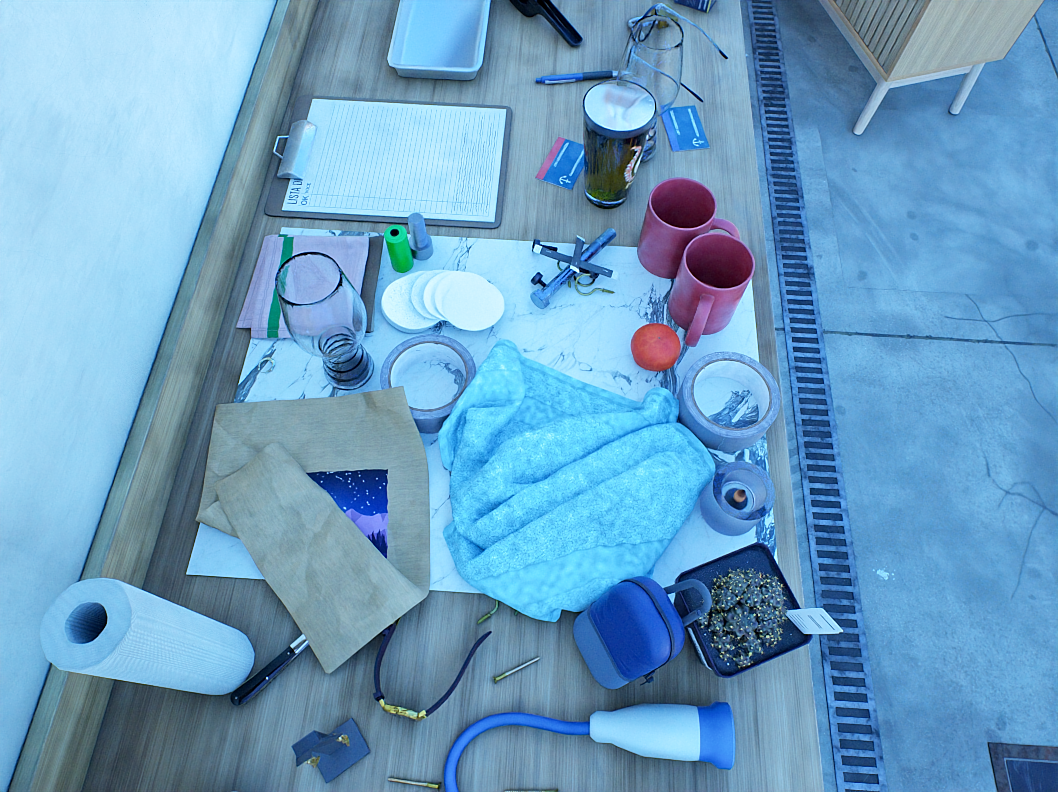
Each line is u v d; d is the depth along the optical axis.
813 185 2.119
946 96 2.293
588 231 0.945
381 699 0.663
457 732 0.676
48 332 0.599
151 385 0.746
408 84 1.065
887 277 1.972
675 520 0.743
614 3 1.154
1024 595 1.589
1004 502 1.686
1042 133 2.226
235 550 0.748
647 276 0.912
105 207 0.665
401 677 0.697
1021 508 1.680
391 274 0.908
